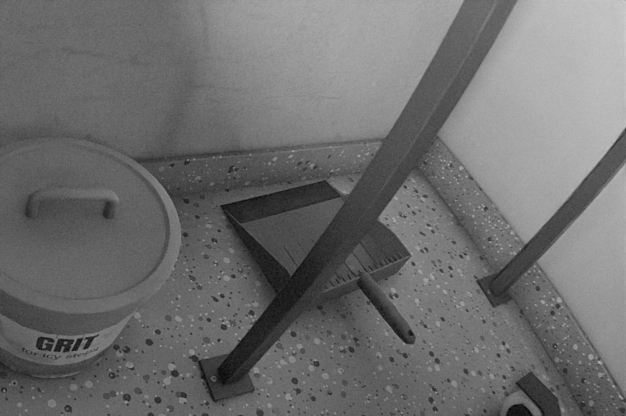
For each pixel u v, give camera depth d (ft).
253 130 2.732
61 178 2.032
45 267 1.751
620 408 1.724
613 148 1.784
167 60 2.315
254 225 2.785
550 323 2.223
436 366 2.205
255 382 2.166
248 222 2.797
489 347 2.271
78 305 1.651
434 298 2.498
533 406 1.778
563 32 2.135
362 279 2.380
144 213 1.941
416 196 3.051
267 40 2.330
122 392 2.122
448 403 2.060
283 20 2.266
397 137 1.243
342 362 2.235
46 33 2.120
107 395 2.111
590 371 1.936
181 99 2.489
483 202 2.725
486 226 2.702
